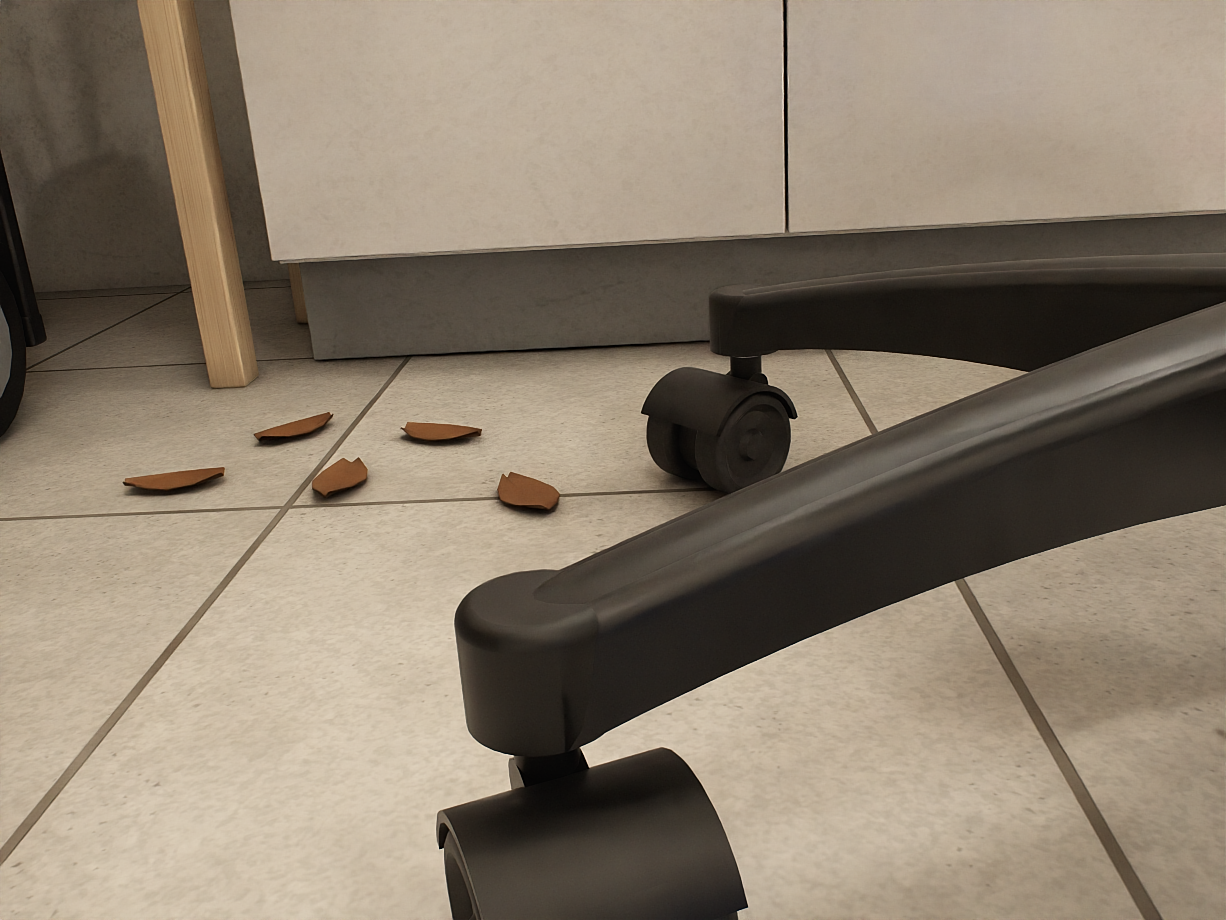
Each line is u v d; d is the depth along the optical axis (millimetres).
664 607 233
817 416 634
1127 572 432
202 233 729
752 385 510
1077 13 669
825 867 287
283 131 705
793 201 711
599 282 793
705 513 251
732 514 247
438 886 289
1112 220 768
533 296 798
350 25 683
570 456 595
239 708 376
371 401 715
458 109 698
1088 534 268
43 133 1120
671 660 236
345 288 800
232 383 764
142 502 566
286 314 992
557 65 687
